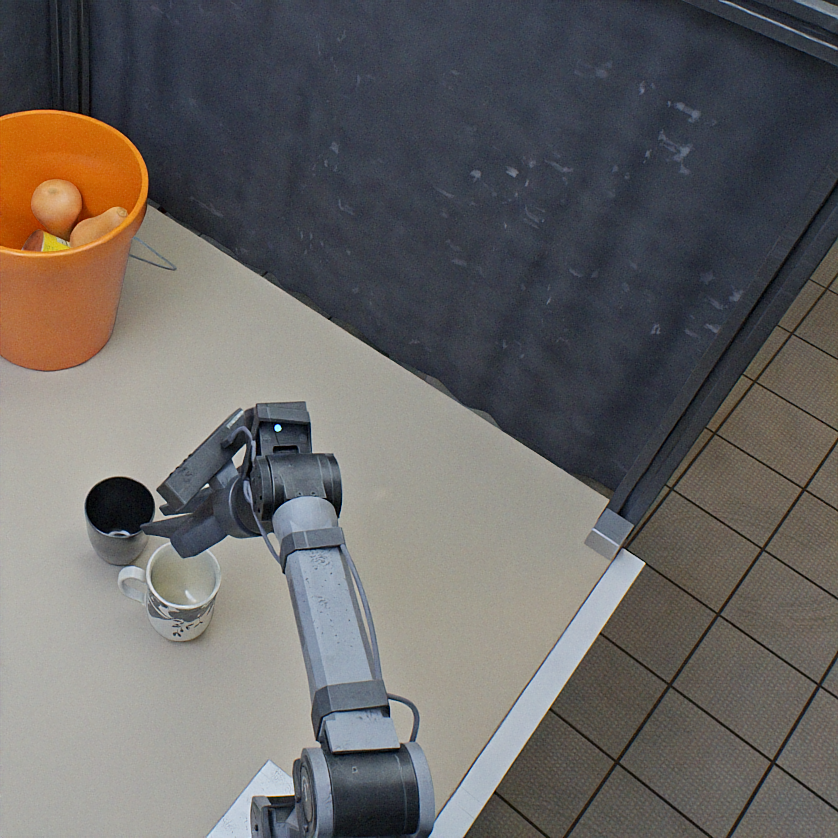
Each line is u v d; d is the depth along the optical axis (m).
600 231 1.246
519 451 1.508
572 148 1.214
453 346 1.523
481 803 1.221
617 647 2.234
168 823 1.202
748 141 1.076
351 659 0.876
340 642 0.888
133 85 1.666
